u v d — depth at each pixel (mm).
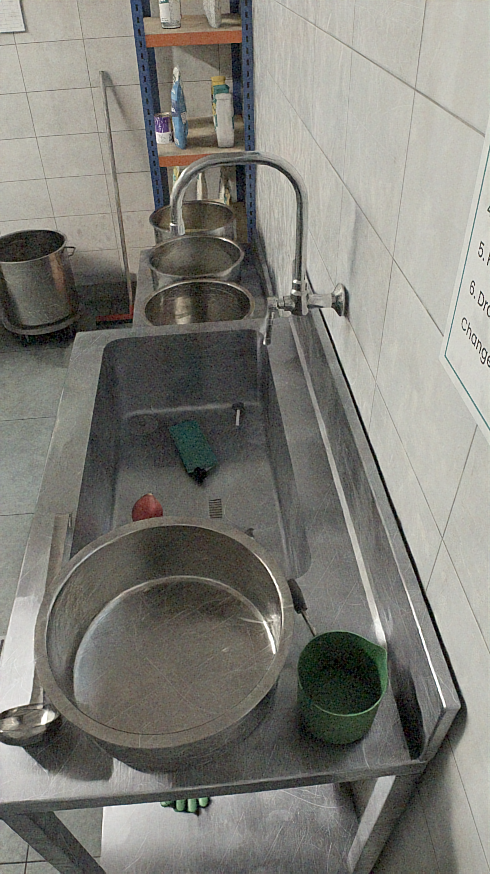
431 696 659
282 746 744
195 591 922
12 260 3019
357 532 975
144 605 905
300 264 982
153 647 852
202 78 2680
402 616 752
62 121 2741
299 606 786
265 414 1588
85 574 831
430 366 662
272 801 1271
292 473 1125
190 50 2599
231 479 1440
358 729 715
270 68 1723
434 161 597
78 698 795
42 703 784
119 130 2794
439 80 564
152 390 1600
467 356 517
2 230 3053
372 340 891
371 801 910
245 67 2115
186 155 2303
